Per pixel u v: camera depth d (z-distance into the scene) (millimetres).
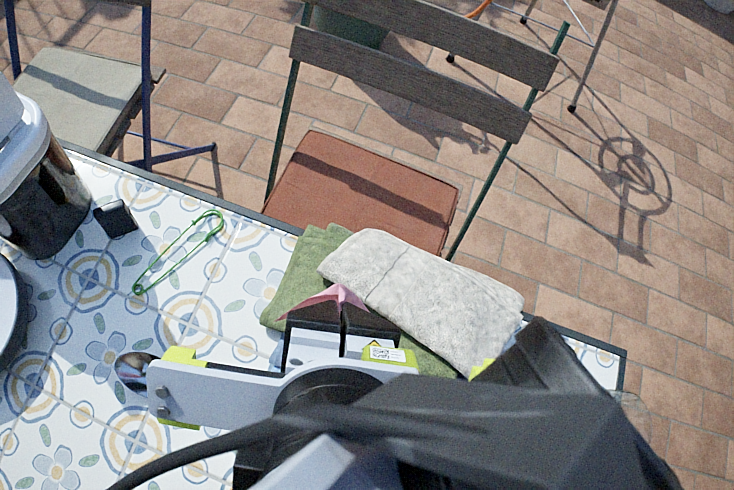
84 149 555
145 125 941
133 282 493
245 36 1678
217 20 1700
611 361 518
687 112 1854
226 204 545
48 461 401
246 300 501
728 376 1320
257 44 1661
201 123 1481
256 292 506
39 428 413
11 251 487
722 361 1342
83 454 410
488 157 1558
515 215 1473
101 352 456
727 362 1342
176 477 416
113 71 926
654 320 1376
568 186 1554
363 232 537
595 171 1603
